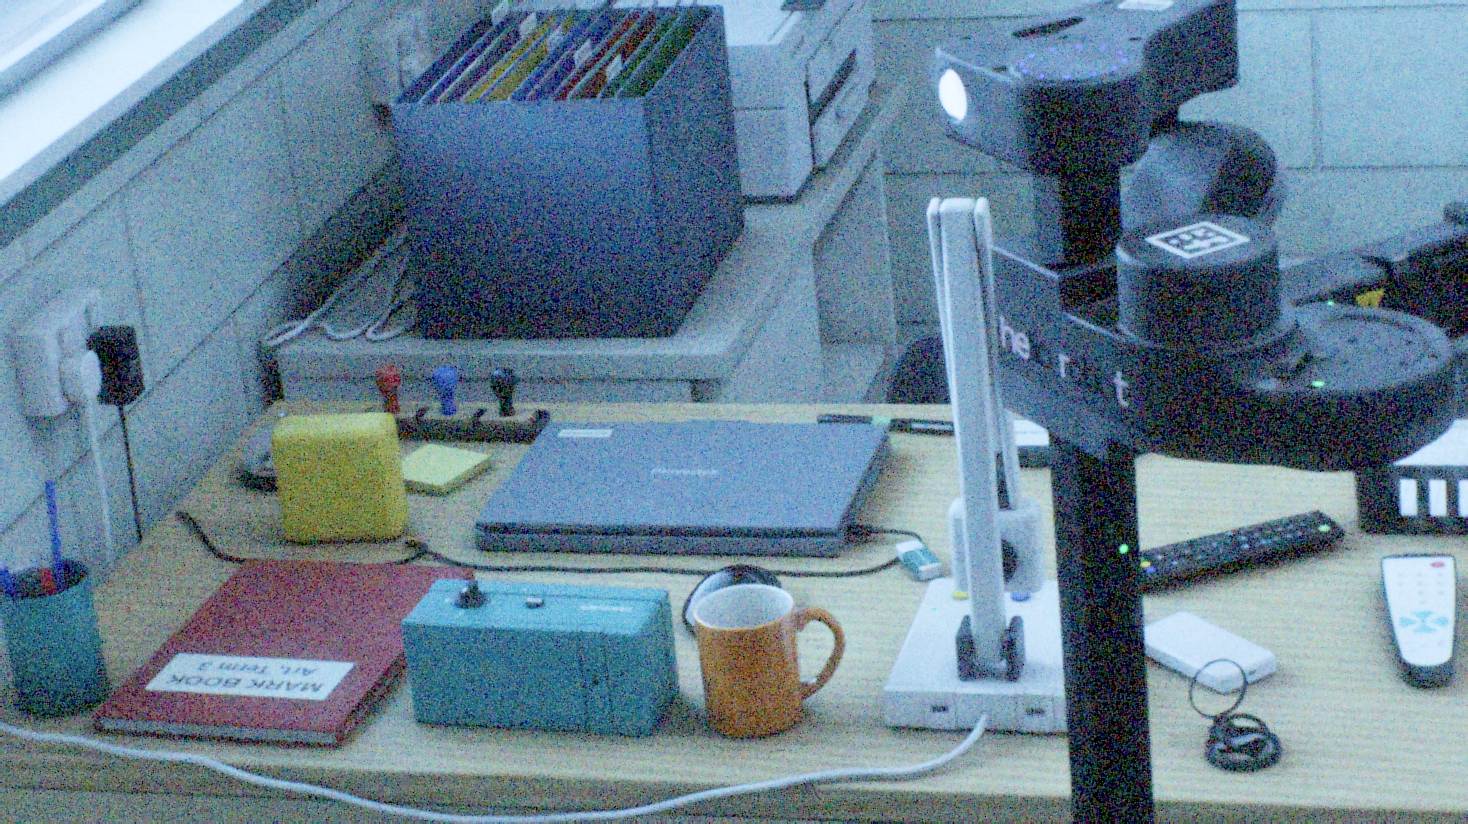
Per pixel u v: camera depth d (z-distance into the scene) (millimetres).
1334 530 2762
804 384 3685
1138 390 1735
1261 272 1705
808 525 2853
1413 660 2529
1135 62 1767
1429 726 2473
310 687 2686
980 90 1794
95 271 3069
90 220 3059
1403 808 2367
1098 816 1920
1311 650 2606
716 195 3495
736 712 2553
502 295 3355
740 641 2526
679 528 2884
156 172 3194
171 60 3178
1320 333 1767
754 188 3682
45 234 2972
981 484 2479
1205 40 1862
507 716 2614
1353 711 2506
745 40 3629
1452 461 2894
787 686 2555
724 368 3286
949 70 1827
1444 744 2445
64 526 3012
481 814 2570
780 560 2860
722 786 2504
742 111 3651
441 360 3363
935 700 2532
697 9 3535
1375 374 1714
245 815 2627
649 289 3314
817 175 3764
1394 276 1840
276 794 2612
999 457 2991
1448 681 2535
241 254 3390
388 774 2577
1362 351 1745
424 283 3371
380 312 3469
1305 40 4007
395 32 3722
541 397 3356
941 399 3179
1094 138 1751
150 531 3186
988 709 2524
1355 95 4018
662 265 3302
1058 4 4068
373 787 2586
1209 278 1694
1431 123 4008
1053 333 1789
